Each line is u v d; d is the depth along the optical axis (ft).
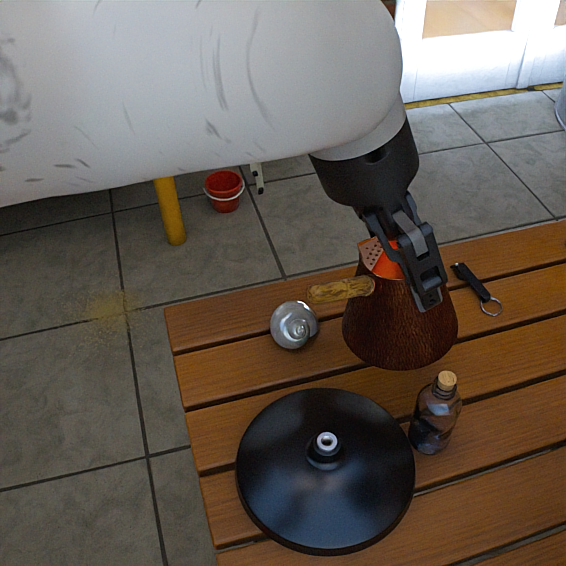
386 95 0.902
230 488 1.745
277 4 0.690
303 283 2.318
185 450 4.455
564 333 2.113
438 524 1.649
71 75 0.614
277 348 2.103
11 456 4.428
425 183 6.658
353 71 0.805
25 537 3.984
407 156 1.351
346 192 1.384
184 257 5.917
